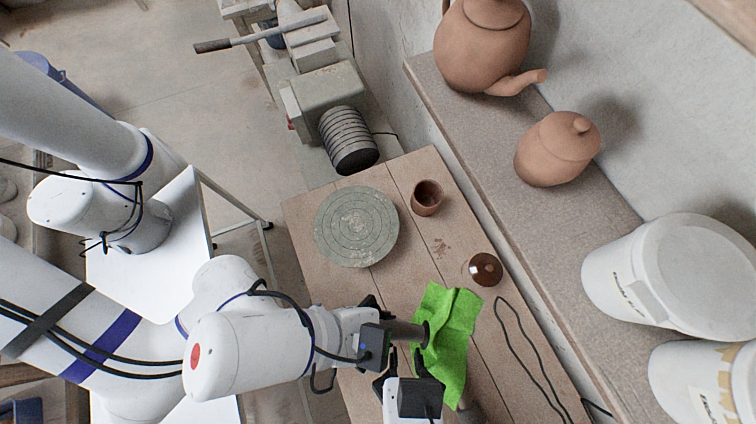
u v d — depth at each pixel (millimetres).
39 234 1834
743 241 300
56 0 2635
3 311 317
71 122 539
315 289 840
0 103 432
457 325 782
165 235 961
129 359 372
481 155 474
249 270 502
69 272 1746
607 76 403
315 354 413
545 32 468
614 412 355
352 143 943
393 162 990
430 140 1095
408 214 922
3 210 1470
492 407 733
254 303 412
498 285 841
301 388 1346
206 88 2253
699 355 309
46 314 342
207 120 2144
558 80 479
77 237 1825
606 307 368
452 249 880
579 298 393
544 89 512
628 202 445
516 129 492
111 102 2210
